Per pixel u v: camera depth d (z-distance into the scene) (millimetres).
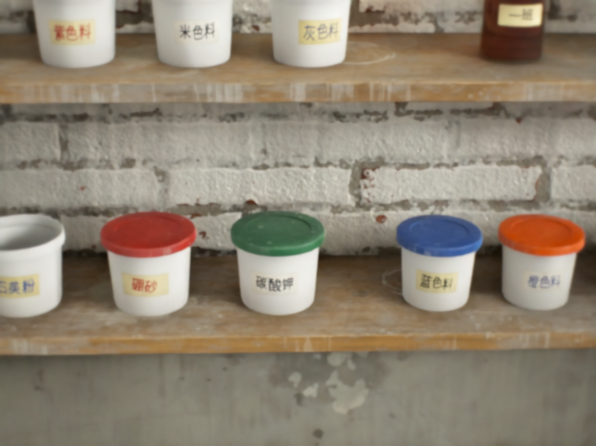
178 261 1314
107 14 1213
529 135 1440
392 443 1613
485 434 1613
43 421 1577
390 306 1355
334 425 1597
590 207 1483
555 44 1325
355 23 1374
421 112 1422
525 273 1332
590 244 1504
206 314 1333
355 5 1365
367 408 1588
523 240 1322
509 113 1427
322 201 1465
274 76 1190
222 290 1391
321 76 1191
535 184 1467
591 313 1342
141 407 1574
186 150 1430
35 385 1553
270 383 1566
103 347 1283
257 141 1429
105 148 1425
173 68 1215
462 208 1476
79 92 1164
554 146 1447
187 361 1547
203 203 1460
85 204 1454
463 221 1373
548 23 1383
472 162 1451
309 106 1414
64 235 1470
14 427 1579
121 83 1163
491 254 1494
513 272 1345
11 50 1281
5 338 1276
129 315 1329
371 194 1464
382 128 1429
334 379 1566
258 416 1586
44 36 1211
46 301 1329
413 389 1578
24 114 1404
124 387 1560
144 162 1435
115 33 1357
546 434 1617
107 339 1280
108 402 1568
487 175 1459
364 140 1434
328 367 1559
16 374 1545
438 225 1364
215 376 1558
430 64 1239
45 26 1204
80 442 1593
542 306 1346
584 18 1382
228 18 1224
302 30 1206
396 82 1174
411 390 1579
